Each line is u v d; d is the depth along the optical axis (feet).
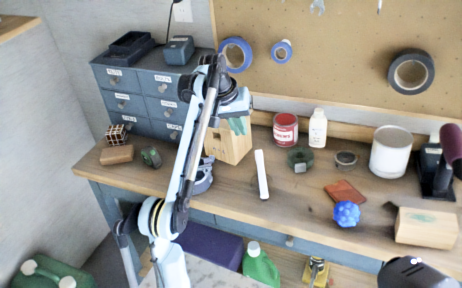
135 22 4.498
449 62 3.259
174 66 3.931
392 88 3.616
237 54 4.093
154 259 2.192
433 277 1.409
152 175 4.075
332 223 3.326
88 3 4.615
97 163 4.339
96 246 6.912
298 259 5.539
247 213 3.515
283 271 5.411
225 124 3.757
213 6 3.862
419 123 3.802
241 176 3.917
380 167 3.639
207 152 4.210
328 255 3.514
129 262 2.188
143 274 5.612
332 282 5.151
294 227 3.335
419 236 2.994
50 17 5.029
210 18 4.052
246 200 3.644
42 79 5.206
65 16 4.906
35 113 5.200
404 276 1.460
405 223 2.957
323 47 3.650
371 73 3.611
